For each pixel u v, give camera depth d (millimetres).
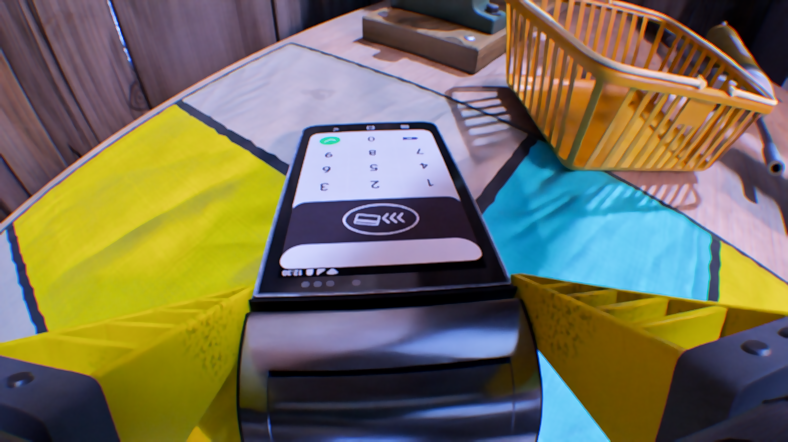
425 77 279
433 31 284
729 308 53
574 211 189
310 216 136
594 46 248
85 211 188
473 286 107
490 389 87
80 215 186
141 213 187
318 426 83
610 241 176
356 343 93
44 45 212
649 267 165
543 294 90
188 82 364
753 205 199
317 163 170
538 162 213
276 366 89
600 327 62
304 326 97
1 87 151
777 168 185
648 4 983
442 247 122
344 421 84
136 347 54
